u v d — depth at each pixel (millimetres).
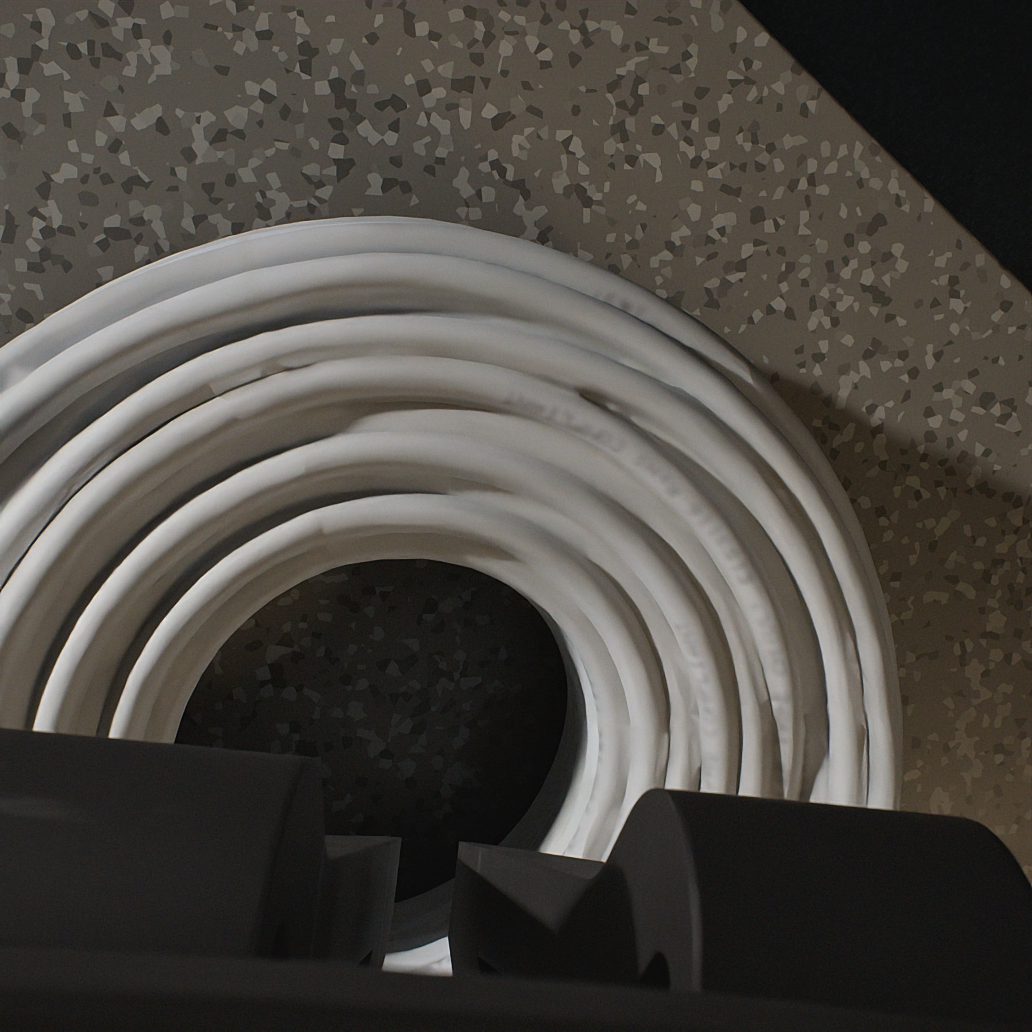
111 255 231
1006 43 1205
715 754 206
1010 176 1226
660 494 198
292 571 191
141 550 184
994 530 271
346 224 189
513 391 190
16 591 181
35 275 229
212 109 230
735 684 206
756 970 69
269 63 231
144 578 185
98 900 66
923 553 269
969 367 265
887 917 71
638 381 194
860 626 207
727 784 207
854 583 205
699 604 202
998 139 1218
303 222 216
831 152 252
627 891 81
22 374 181
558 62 240
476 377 189
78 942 66
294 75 232
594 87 242
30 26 223
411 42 235
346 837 128
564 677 259
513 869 114
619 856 84
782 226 253
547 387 192
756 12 1158
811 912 71
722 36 245
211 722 247
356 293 186
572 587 199
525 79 239
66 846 67
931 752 277
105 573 186
